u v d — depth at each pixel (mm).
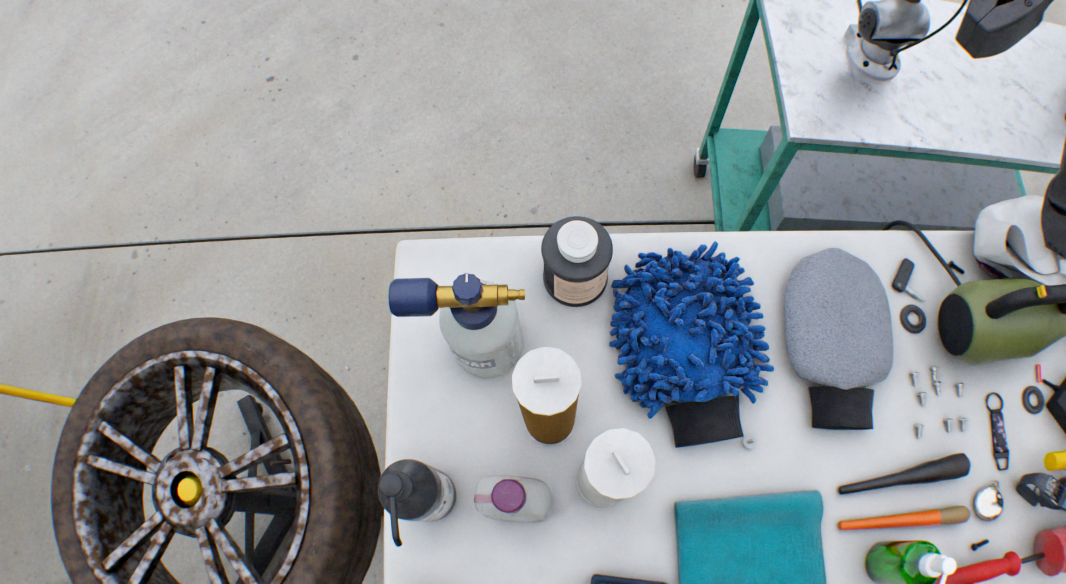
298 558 942
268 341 1073
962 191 1422
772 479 800
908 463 800
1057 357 845
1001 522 763
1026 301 699
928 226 1396
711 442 814
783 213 1404
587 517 790
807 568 744
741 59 1331
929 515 754
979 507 761
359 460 1049
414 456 819
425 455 820
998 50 548
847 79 1035
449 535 783
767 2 1098
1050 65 1064
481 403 843
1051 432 804
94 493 999
